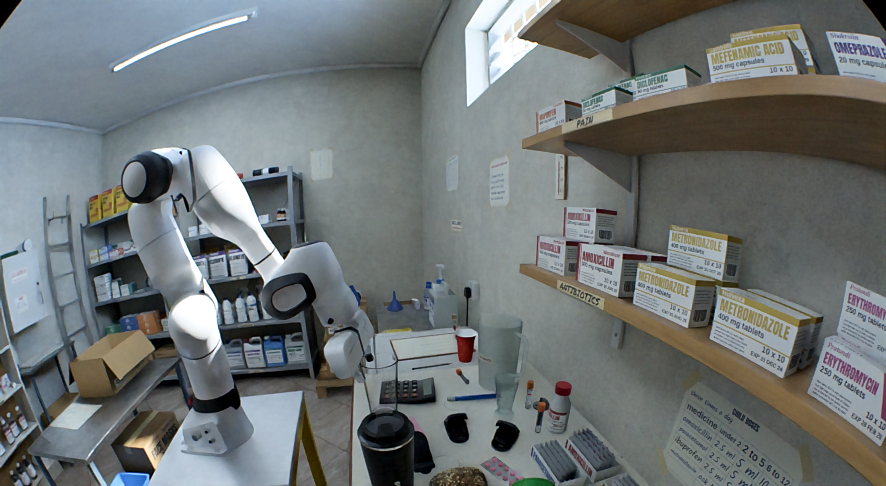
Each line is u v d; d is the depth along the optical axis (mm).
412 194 2907
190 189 453
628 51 410
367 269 3080
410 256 3123
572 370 856
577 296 481
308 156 2564
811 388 153
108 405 968
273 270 678
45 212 1187
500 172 1165
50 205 1263
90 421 838
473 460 659
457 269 1956
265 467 652
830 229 182
